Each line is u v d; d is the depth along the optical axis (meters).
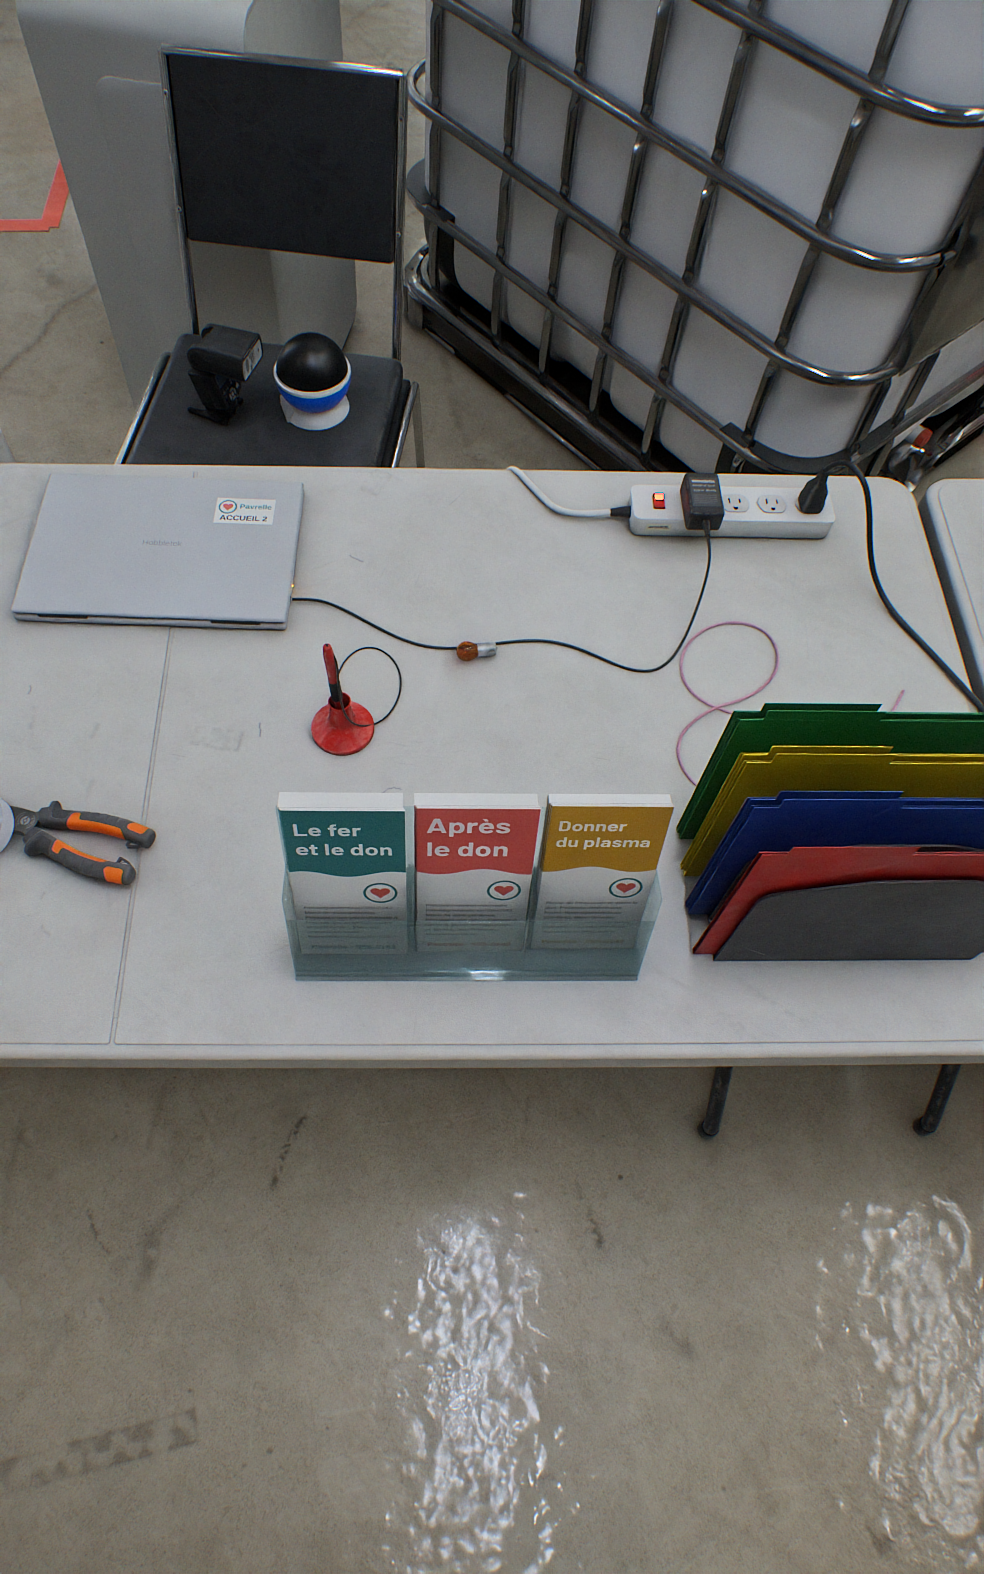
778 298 1.701
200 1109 1.640
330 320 2.331
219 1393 1.453
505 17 1.803
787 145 1.532
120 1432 1.426
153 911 1.010
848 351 1.699
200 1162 1.602
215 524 1.220
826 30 1.391
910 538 1.271
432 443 2.354
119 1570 1.350
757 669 1.169
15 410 2.367
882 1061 0.985
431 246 2.306
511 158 1.972
